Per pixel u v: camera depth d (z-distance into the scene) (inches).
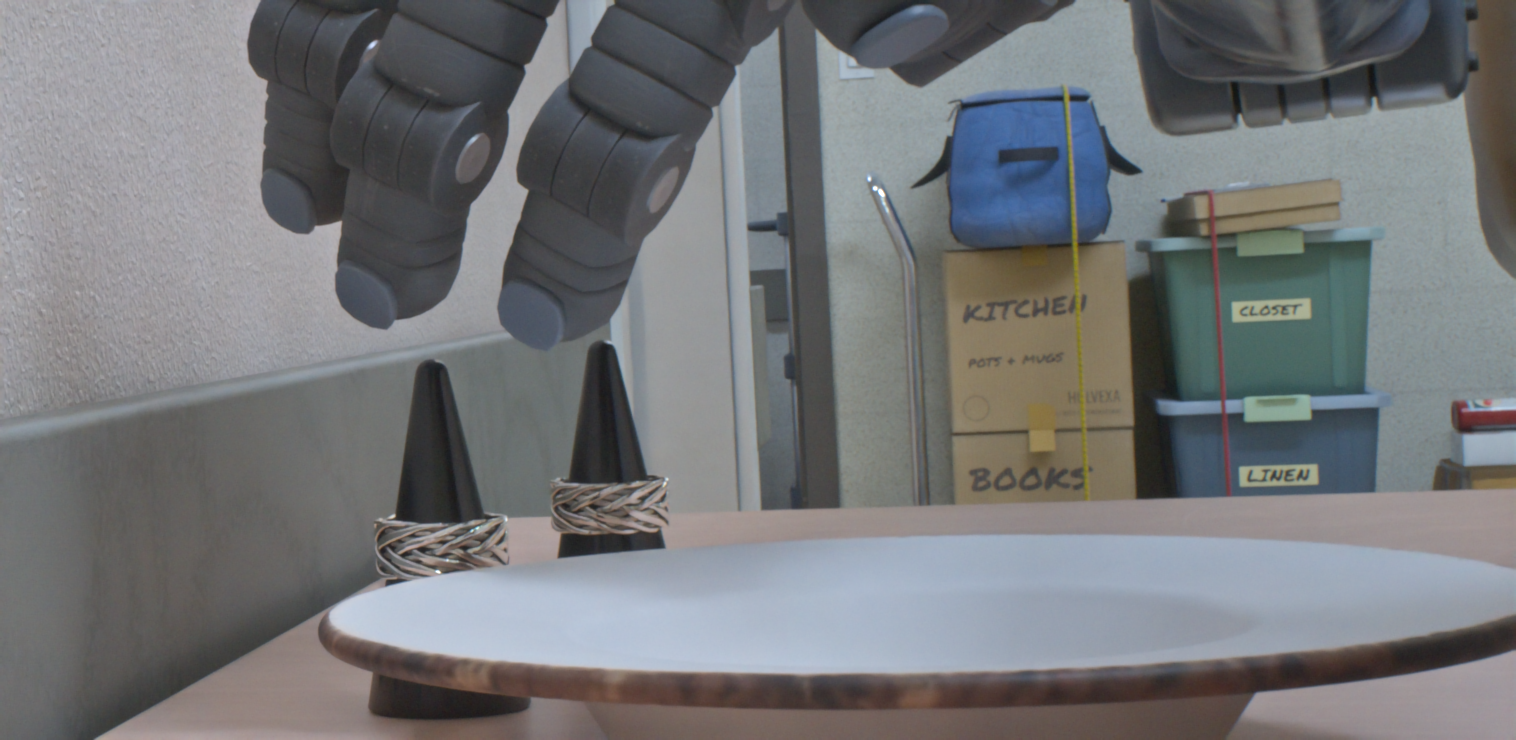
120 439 21.01
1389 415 218.25
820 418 230.81
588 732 18.24
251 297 27.73
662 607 17.11
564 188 17.19
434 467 19.35
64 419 19.86
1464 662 12.93
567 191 17.18
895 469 229.62
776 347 296.99
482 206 42.10
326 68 18.31
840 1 16.00
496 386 38.71
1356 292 198.08
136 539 21.29
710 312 89.61
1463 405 208.23
